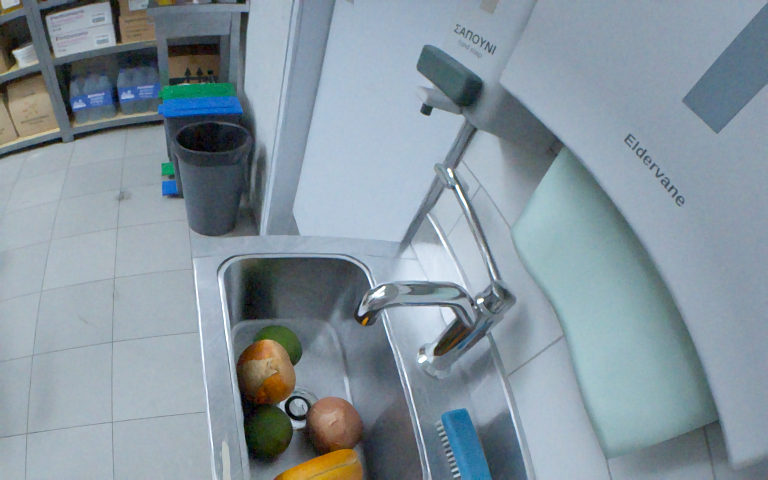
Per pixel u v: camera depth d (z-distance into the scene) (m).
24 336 1.328
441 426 0.361
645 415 0.139
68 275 1.395
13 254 1.429
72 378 1.290
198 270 0.405
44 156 1.619
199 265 0.407
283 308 0.511
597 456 0.220
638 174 0.062
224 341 0.384
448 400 0.378
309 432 0.450
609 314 0.152
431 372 0.377
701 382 0.090
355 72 0.489
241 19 0.878
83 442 1.239
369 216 0.660
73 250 1.428
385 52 0.369
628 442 0.158
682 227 0.052
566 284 0.185
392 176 0.531
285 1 0.476
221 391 0.372
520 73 0.090
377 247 0.424
